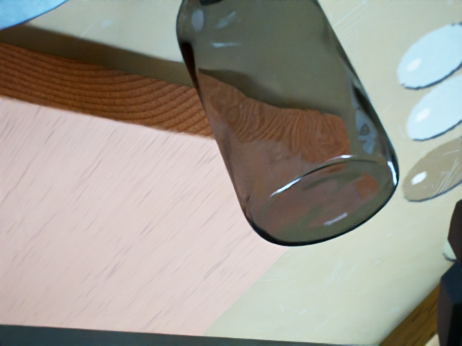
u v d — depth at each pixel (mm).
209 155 335
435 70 380
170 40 320
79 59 313
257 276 414
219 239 381
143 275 384
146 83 327
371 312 542
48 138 301
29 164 308
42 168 312
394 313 553
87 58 314
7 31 294
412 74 378
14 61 295
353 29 345
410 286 531
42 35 300
